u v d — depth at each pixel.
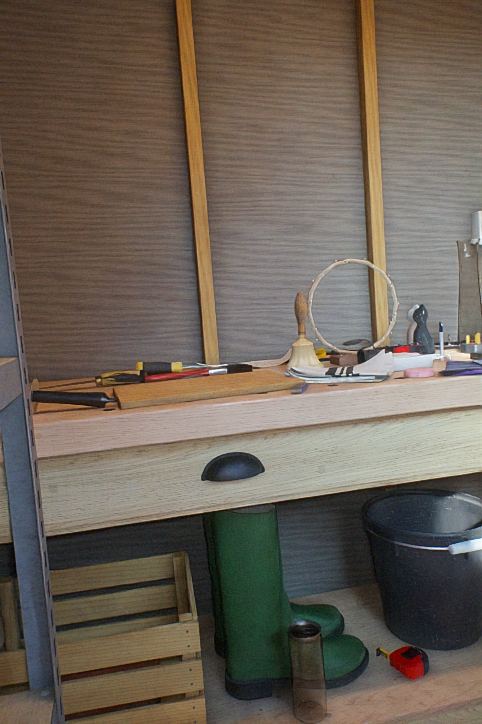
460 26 1.521
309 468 0.952
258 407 0.867
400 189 1.522
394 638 1.254
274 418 0.874
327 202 1.482
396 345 1.555
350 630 1.296
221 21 1.391
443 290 1.571
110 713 0.985
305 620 1.065
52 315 1.361
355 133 1.484
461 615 1.184
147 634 0.978
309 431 0.947
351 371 1.041
